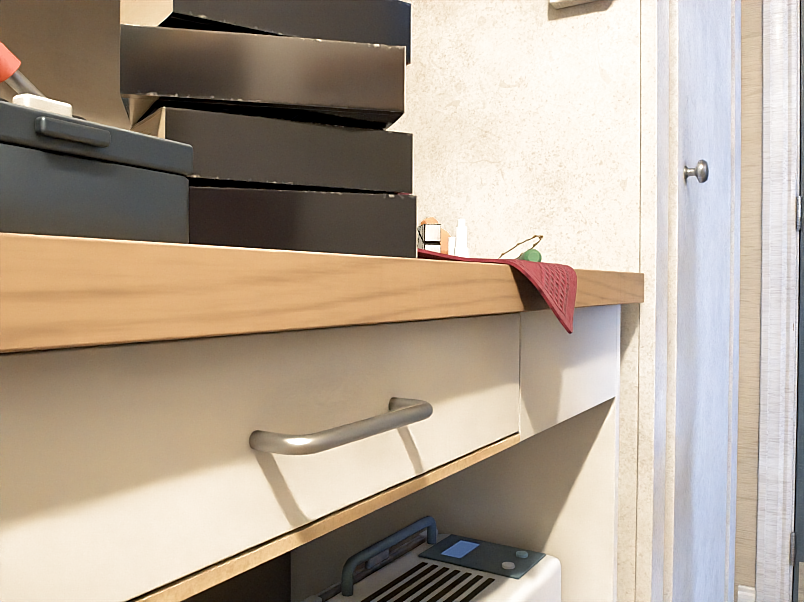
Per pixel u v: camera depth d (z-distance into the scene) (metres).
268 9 0.441
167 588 0.317
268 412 0.370
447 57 1.108
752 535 1.674
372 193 0.475
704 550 1.296
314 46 0.441
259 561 0.366
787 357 1.623
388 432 0.468
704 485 1.281
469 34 1.087
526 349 0.666
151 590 0.309
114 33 0.937
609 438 0.932
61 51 0.874
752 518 1.674
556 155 1.017
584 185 0.996
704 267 1.245
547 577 0.911
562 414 0.753
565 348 0.758
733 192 1.517
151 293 0.271
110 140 0.293
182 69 0.419
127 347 0.297
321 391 0.408
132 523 0.300
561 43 1.011
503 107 1.059
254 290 0.318
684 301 1.053
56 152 0.279
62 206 0.279
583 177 0.997
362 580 0.880
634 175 0.960
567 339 0.763
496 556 0.948
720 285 1.407
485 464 1.028
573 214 1.005
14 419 0.256
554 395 0.731
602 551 0.939
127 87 0.411
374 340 0.452
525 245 1.044
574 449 0.957
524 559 0.938
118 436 0.294
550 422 0.723
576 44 0.999
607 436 0.934
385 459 0.465
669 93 1.008
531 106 1.036
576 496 0.957
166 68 0.417
